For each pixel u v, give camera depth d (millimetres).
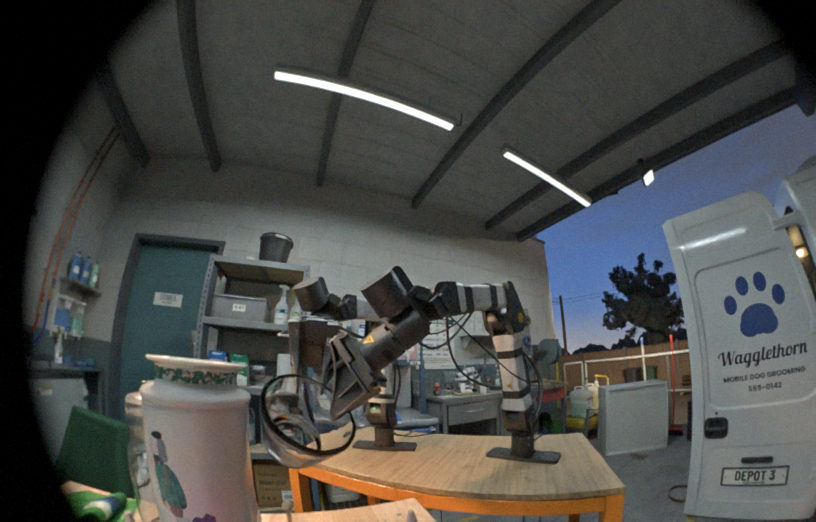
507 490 424
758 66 483
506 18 882
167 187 1331
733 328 927
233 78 948
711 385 994
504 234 3396
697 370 1069
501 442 750
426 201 2770
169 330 1330
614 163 2007
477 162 2171
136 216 1141
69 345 584
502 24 923
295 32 813
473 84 1368
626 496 1346
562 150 1948
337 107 1358
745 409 786
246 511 183
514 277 3306
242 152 1626
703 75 849
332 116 1424
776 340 698
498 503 411
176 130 1104
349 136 1754
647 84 1115
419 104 1350
